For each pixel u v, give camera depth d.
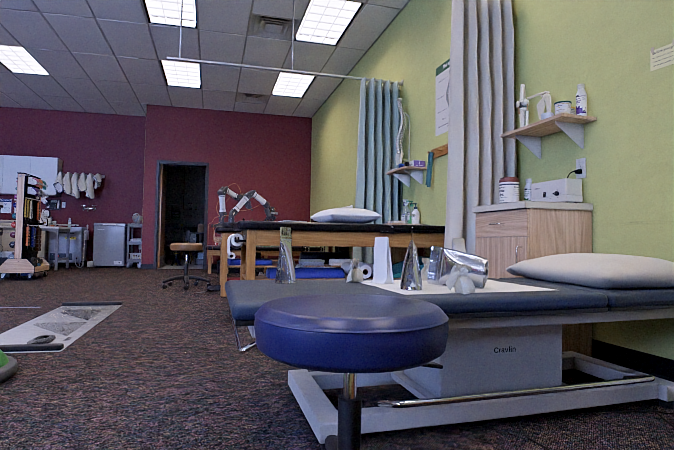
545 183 2.691
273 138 9.757
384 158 5.072
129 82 7.808
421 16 4.741
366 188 5.032
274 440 1.418
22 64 7.006
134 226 9.259
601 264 1.728
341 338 0.765
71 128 9.614
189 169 13.771
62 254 8.961
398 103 4.882
